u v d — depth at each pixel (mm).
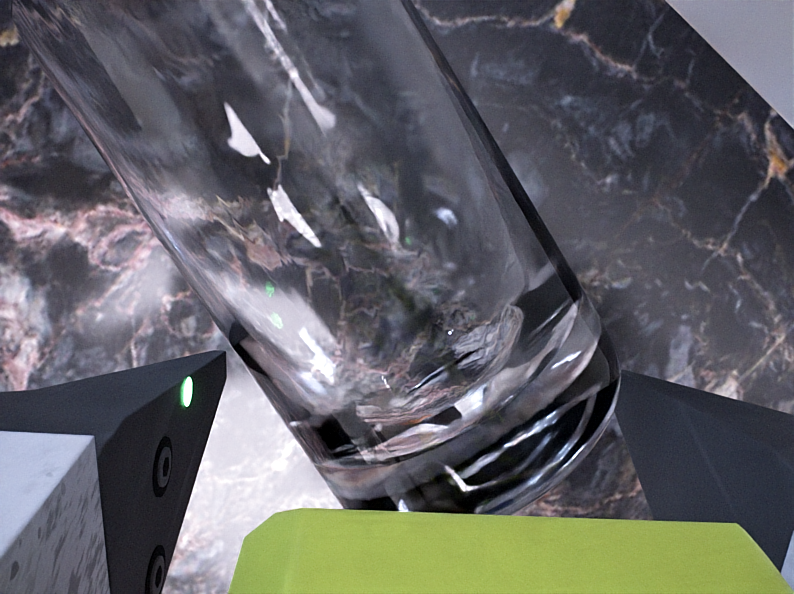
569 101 162
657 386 118
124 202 164
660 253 168
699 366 173
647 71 162
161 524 95
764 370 173
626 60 161
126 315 168
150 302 168
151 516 91
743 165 165
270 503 176
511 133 163
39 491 61
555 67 161
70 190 163
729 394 174
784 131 164
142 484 86
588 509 178
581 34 160
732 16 144
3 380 170
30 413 79
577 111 163
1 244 165
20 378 170
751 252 169
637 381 122
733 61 159
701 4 149
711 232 168
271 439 173
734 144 165
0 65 159
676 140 164
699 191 166
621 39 160
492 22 159
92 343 169
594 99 162
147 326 168
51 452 67
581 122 163
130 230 165
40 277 166
